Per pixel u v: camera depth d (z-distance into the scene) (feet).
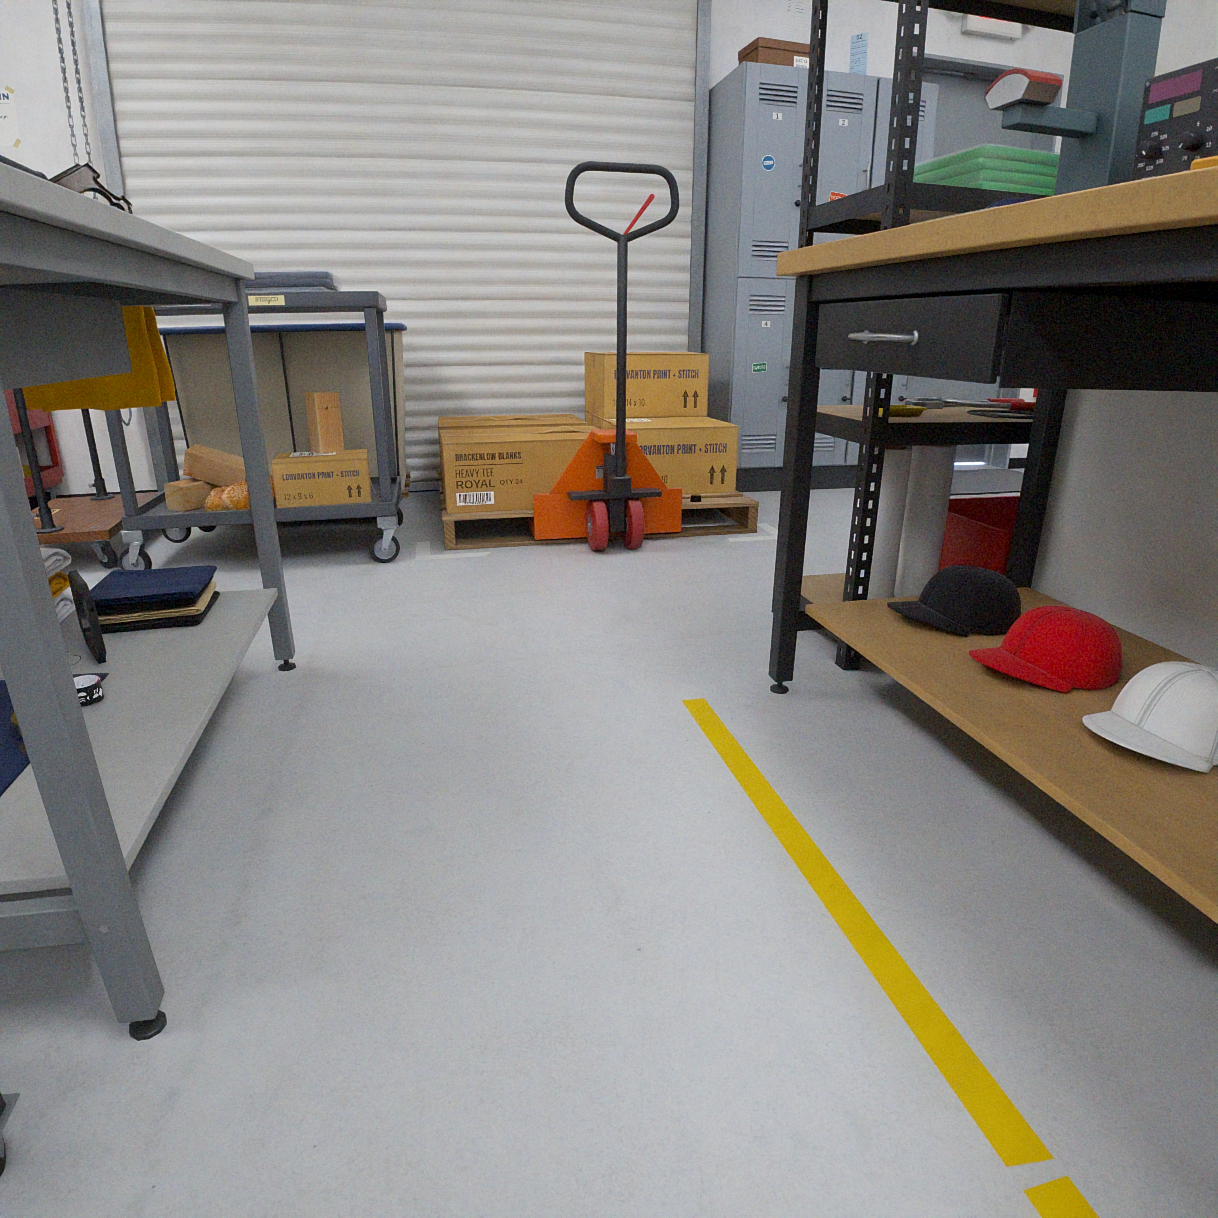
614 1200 2.122
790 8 10.882
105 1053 2.534
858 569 5.370
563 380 11.931
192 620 4.650
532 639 6.196
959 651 4.296
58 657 2.157
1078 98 3.636
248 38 9.451
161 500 8.547
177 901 3.277
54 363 3.129
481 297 11.221
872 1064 2.543
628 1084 2.484
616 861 3.584
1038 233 2.514
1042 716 3.551
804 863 3.563
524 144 10.655
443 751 4.529
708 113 11.091
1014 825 3.821
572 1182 2.172
